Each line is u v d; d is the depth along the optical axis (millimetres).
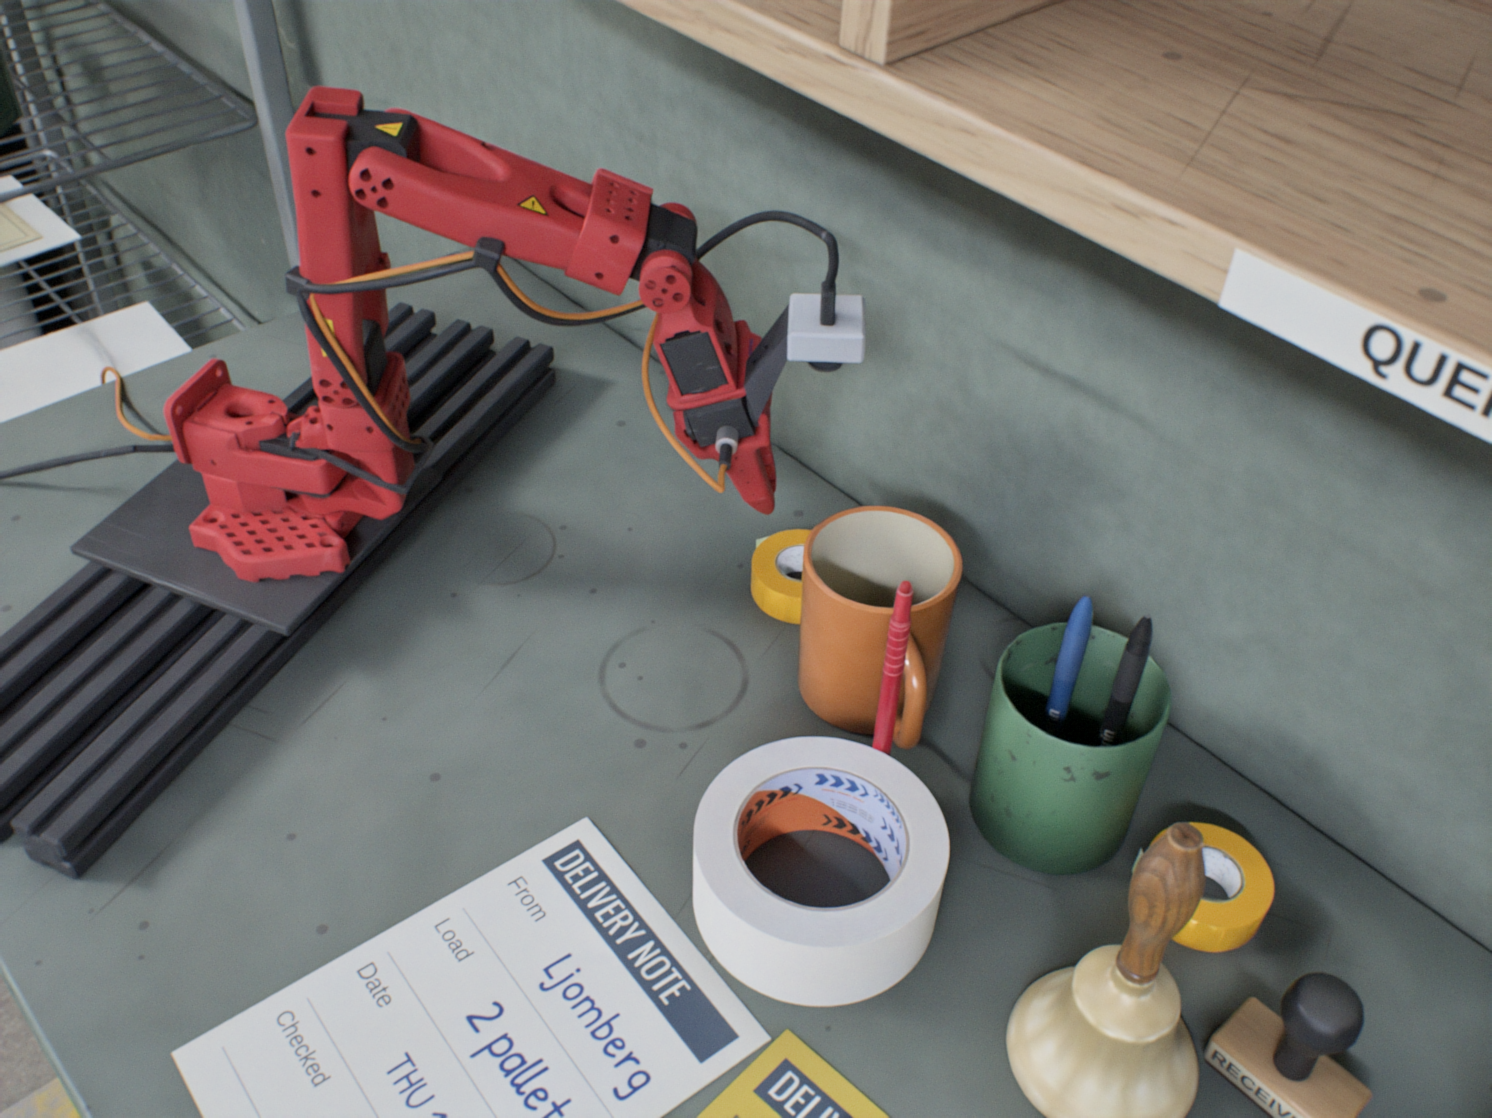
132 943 639
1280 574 660
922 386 794
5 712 720
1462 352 229
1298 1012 554
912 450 826
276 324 1009
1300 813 718
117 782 668
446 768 719
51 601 755
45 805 657
